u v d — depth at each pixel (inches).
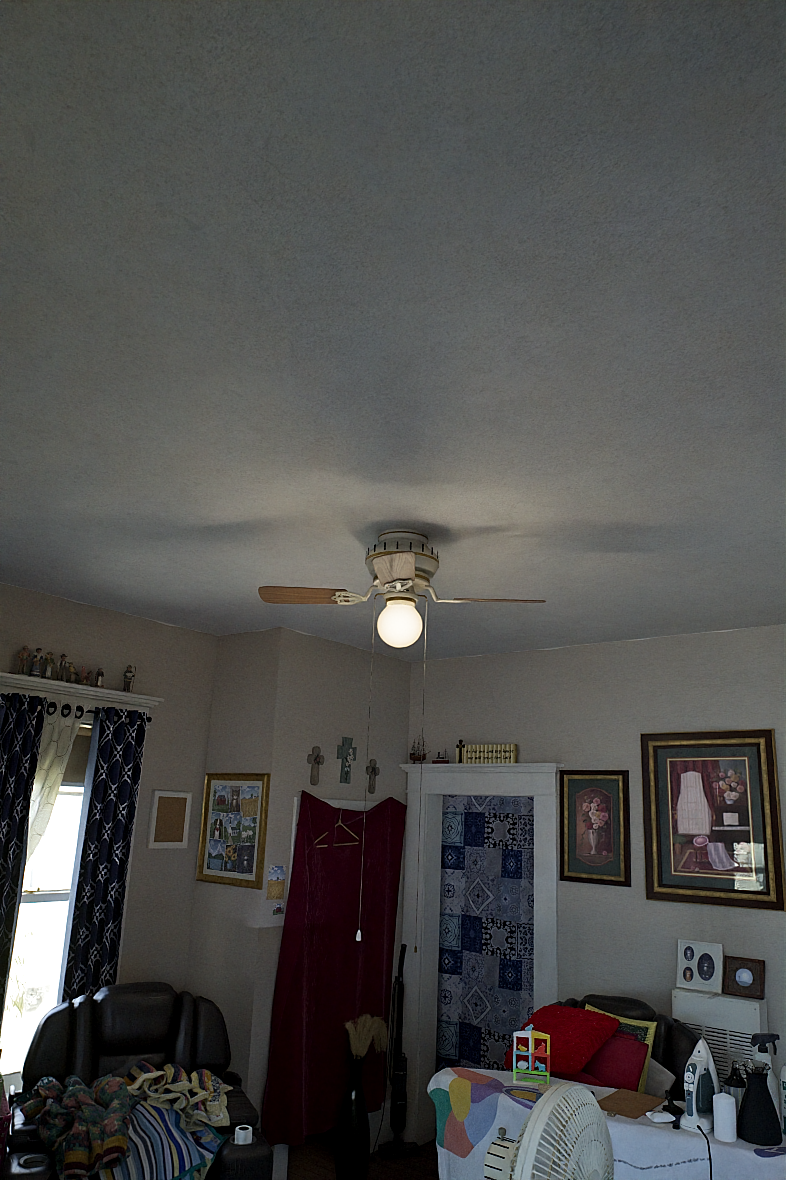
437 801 203.62
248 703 178.53
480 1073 125.24
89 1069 131.92
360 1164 159.18
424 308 63.13
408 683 211.43
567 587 138.44
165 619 175.79
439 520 109.20
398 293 61.40
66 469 97.09
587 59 41.27
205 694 185.36
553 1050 130.05
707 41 39.86
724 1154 97.90
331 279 60.06
